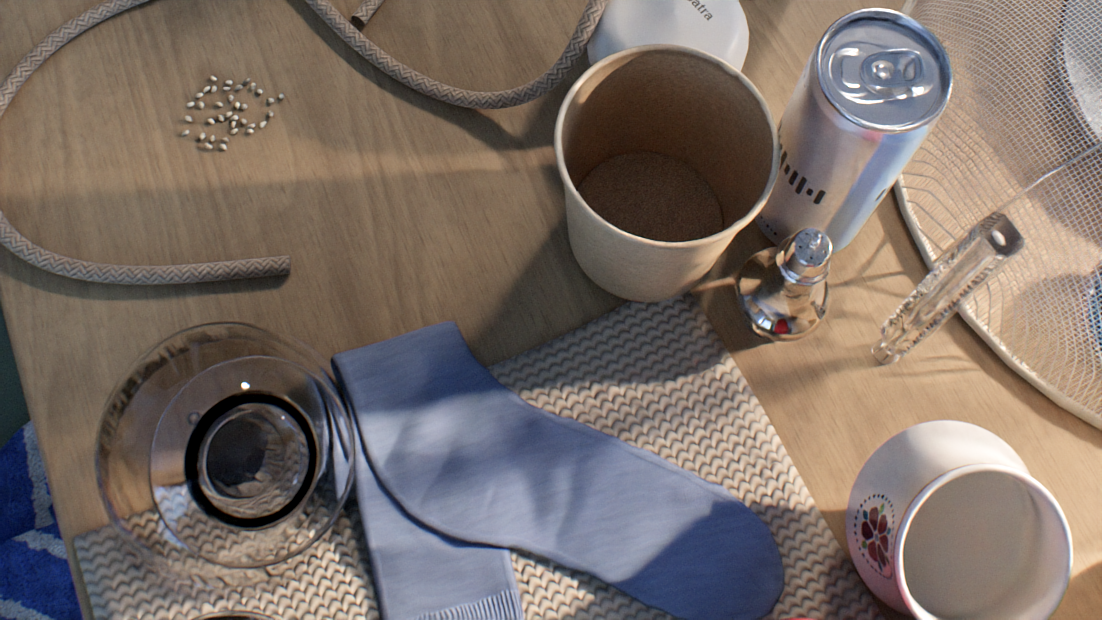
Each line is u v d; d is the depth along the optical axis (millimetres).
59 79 697
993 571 588
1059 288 661
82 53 705
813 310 615
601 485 603
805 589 586
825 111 542
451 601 577
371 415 605
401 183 676
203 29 714
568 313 647
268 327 638
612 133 656
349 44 708
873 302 654
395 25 720
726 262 662
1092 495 613
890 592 563
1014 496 590
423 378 619
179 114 690
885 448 583
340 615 576
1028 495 582
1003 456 570
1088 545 602
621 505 599
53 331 633
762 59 717
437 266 656
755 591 583
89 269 640
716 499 601
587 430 615
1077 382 615
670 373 631
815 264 569
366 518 590
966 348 645
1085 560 599
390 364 619
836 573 590
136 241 656
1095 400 616
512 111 698
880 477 573
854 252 667
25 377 623
